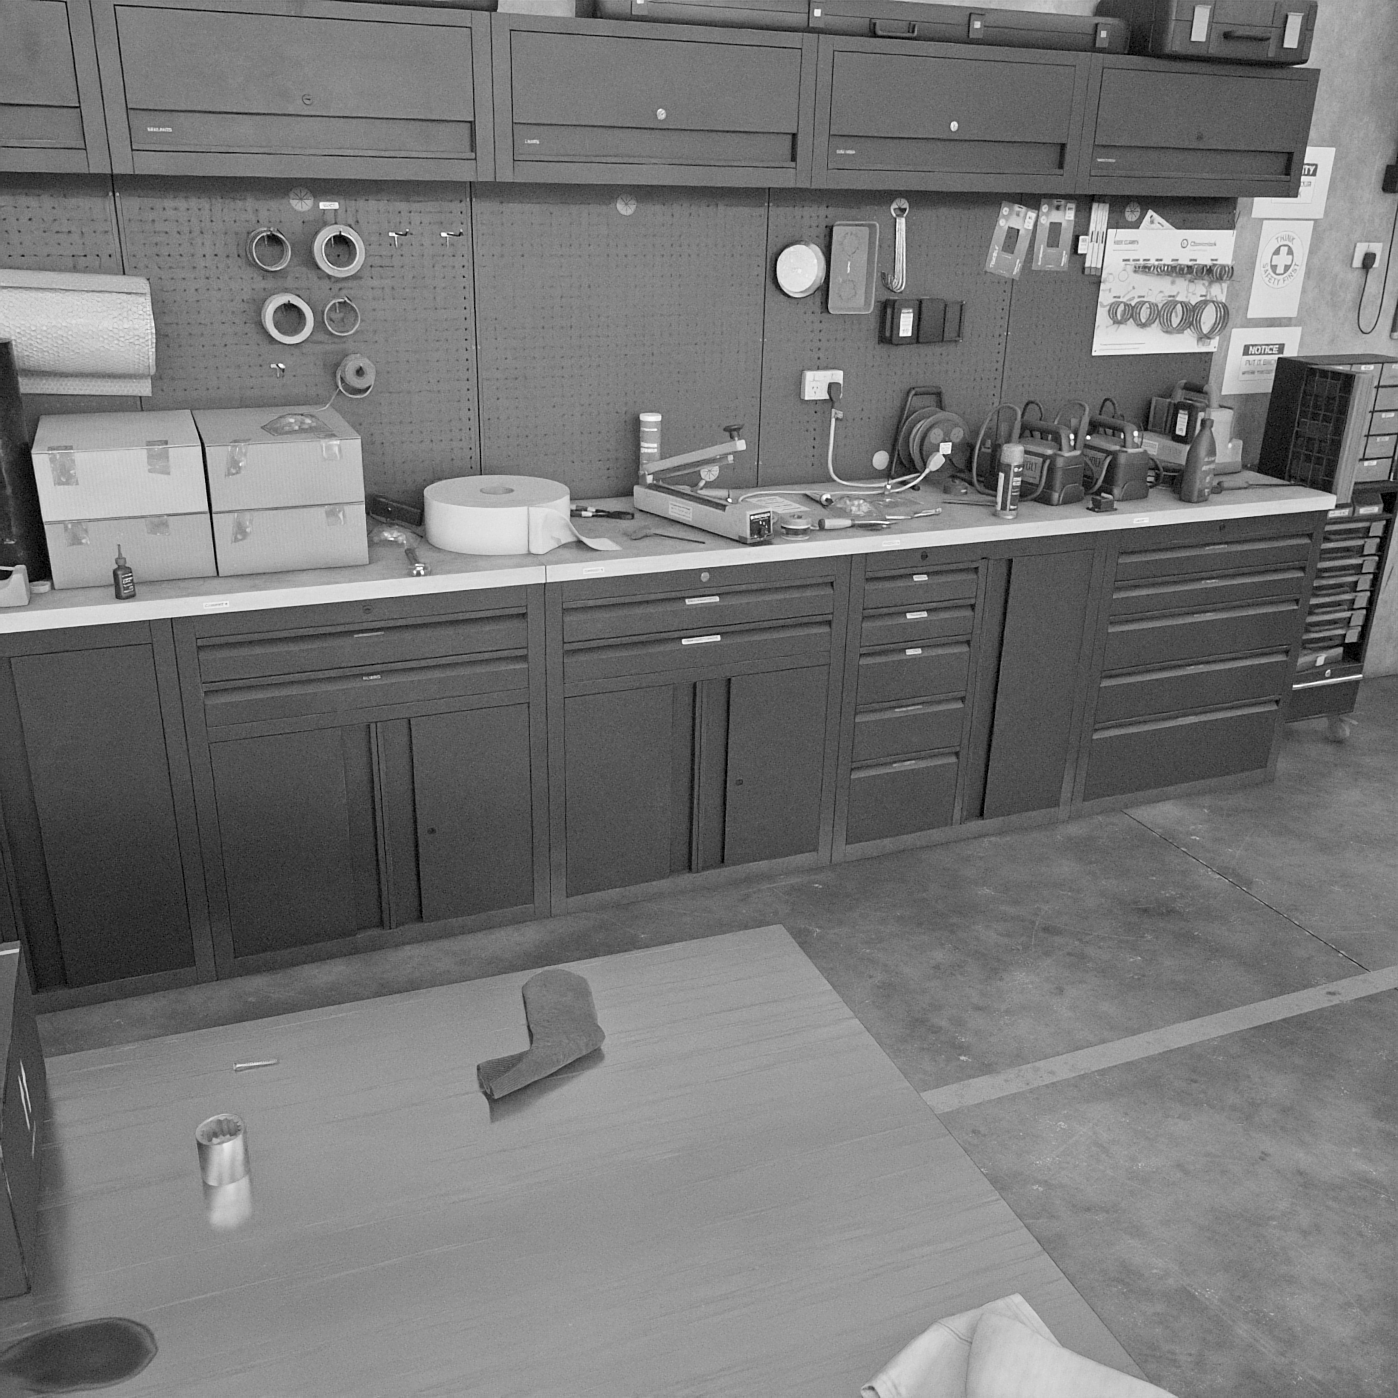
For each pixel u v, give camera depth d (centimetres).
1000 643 368.1
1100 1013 307.3
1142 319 413.8
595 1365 111.8
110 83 268.1
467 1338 114.0
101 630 272.8
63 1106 140.1
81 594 275.7
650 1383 110.3
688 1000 160.8
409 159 294.7
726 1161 135.0
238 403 321.2
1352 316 451.3
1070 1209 249.0
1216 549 384.7
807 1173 133.7
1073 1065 289.1
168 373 312.9
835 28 324.3
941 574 351.1
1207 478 377.1
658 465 346.9
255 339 317.6
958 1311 118.1
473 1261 122.0
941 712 365.6
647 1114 141.4
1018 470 351.6
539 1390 109.4
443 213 324.1
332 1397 108.3
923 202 372.2
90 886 290.6
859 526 344.1
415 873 322.9
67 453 269.6
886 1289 120.2
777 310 366.6
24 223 291.3
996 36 340.8
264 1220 126.0
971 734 372.5
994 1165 259.5
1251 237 423.6
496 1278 120.2
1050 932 339.5
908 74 332.4
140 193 297.8
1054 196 387.6
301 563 294.9
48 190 290.8
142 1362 110.9
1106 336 410.8
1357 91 419.6
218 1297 117.4
